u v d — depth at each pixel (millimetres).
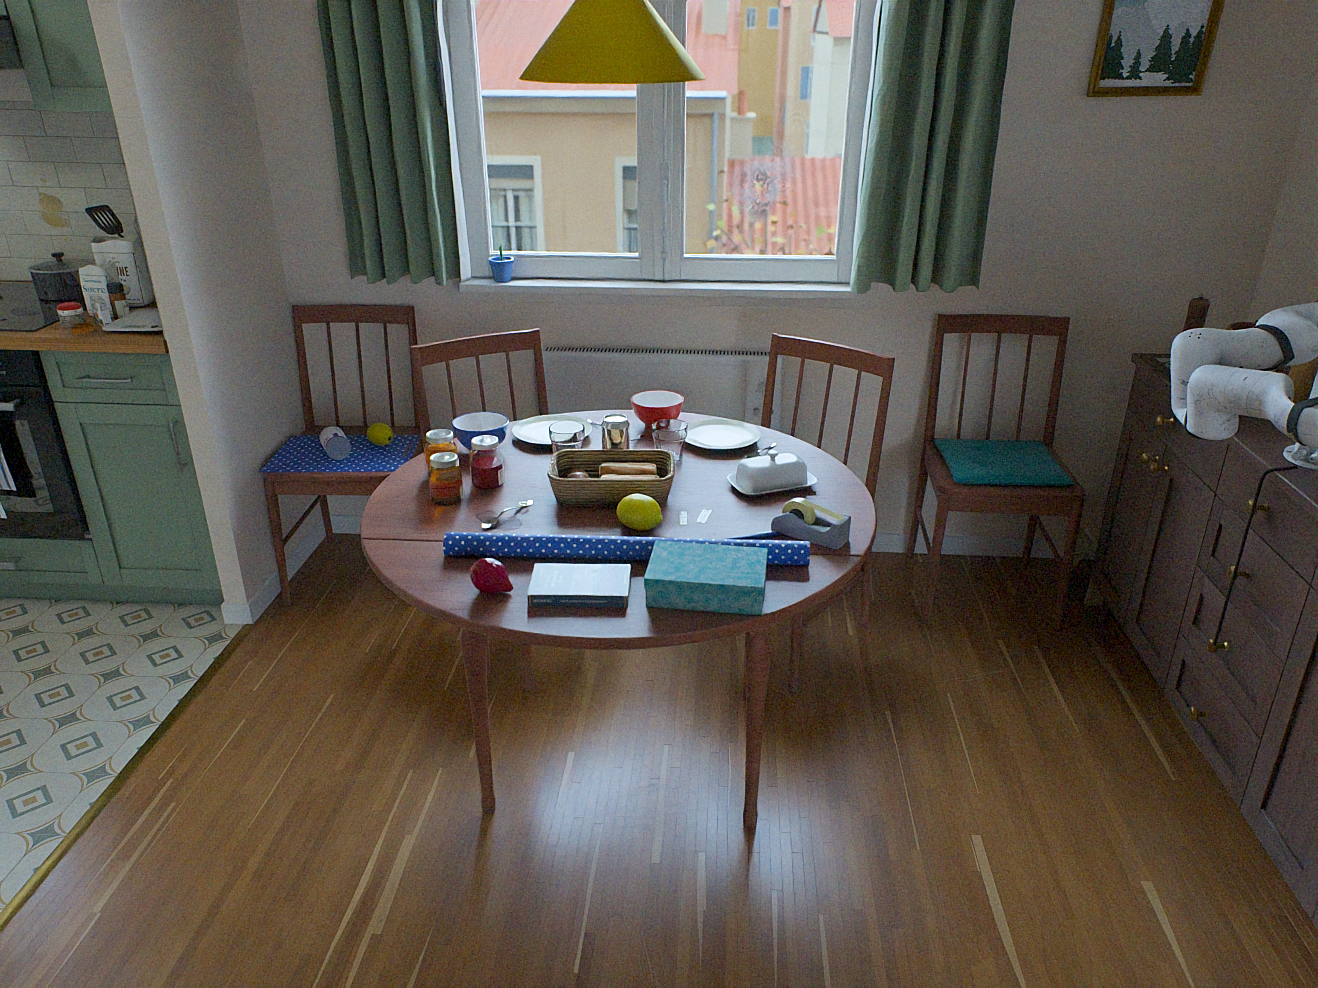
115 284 2869
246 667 2889
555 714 2685
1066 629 3062
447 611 1756
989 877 2176
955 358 3205
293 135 3069
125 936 2048
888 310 3155
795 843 2263
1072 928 2057
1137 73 2816
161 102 2554
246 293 3010
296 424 3378
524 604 1775
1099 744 2576
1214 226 2979
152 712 2704
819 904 2108
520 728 2632
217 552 3001
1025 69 2838
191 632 3057
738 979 1945
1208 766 2504
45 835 2302
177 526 3018
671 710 2699
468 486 2222
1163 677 2545
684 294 3082
